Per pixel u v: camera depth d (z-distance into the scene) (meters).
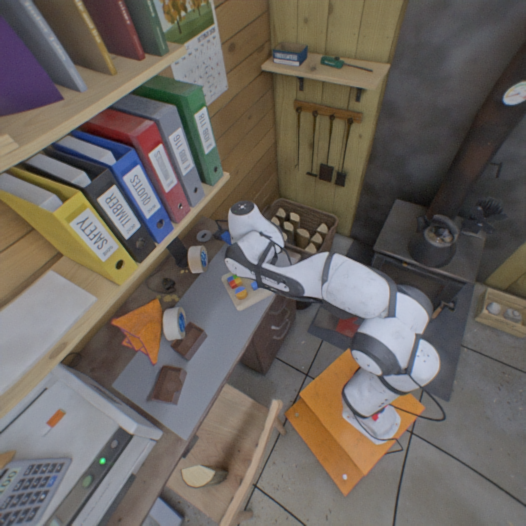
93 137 0.830
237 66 1.410
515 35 1.145
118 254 0.861
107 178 0.744
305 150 1.958
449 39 1.205
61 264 0.976
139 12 0.760
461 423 1.605
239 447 1.221
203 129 0.979
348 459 1.537
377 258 1.556
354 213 2.150
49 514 0.795
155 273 1.392
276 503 1.470
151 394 1.088
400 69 1.341
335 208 2.205
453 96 1.321
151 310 1.265
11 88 0.661
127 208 0.829
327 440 1.590
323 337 1.912
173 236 1.025
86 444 0.859
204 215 1.606
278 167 2.188
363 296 0.612
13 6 0.644
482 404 1.649
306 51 1.438
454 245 1.368
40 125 0.656
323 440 1.592
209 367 1.127
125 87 0.748
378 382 0.792
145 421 0.982
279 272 0.711
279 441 1.614
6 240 0.842
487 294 1.890
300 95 1.699
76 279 0.937
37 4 0.742
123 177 0.783
